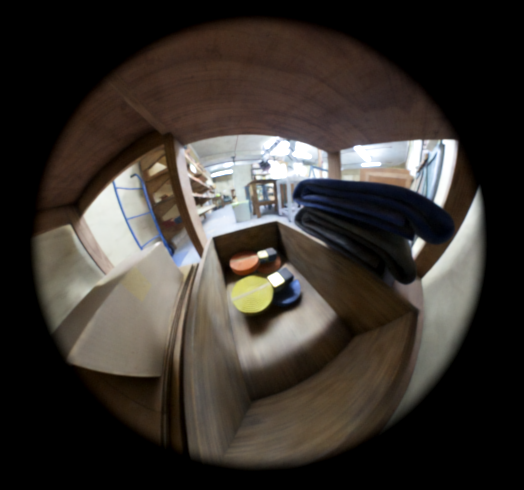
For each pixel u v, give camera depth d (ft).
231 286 0.881
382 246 0.281
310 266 0.714
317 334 0.373
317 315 0.492
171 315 0.430
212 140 6.665
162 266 0.560
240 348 0.375
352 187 0.385
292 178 3.277
